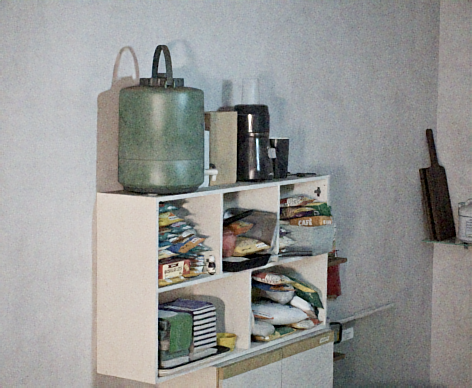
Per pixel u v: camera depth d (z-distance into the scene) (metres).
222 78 5.243
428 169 6.825
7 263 4.256
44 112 4.358
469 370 7.027
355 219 6.296
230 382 4.842
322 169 5.987
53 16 4.363
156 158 4.493
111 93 4.651
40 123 4.345
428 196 6.866
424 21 6.798
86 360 4.634
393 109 6.562
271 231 5.145
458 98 6.937
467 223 6.684
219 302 5.096
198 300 5.156
